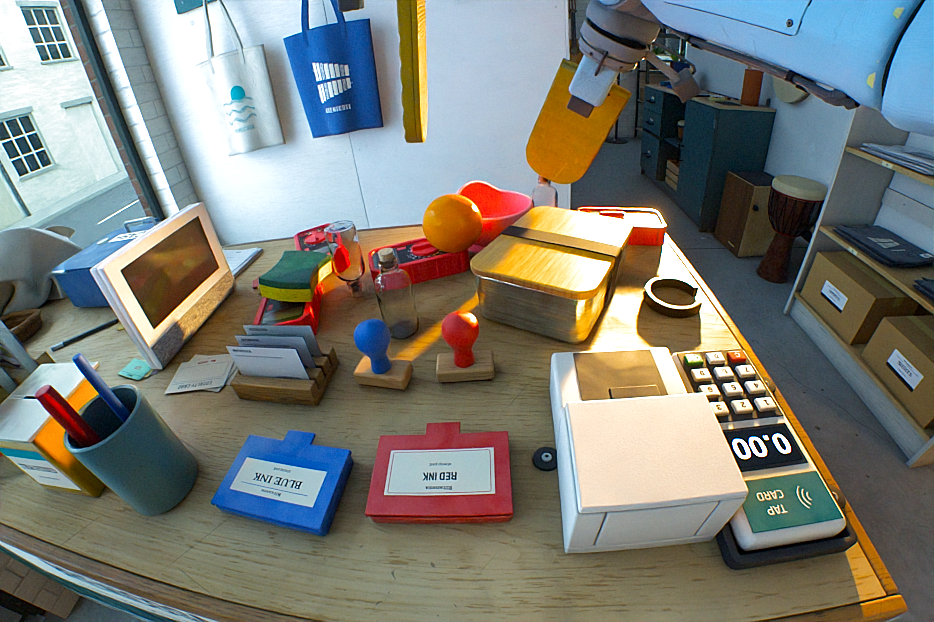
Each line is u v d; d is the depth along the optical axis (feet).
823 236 4.689
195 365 1.421
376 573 0.772
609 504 0.637
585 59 1.143
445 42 4.076
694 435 0.721
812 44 0.501
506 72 4.234
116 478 0.778
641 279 1.601
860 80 0.455
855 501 3.019
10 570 2.368
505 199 2.094
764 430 0.832
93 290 1.863
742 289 6.245
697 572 0.680
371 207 5.399
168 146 4.738
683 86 1.128
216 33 4.026
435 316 1.542
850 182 4.177
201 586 0.739
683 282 1.481
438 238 1.611
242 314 1.714
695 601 0.634
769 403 0.883
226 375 1.356
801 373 4.524
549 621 0.657
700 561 0.697
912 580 2.301
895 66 0.384
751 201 6.379
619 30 1.005
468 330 1.115
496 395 1.183
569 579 0.721
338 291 1.778
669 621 0.615
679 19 0.782
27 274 1.963
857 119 3.705
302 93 4.336
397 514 0.840
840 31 0.443
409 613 0.696
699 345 1.238
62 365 0.999
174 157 4.874
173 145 4.833
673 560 0.712
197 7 3.801
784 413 0.900
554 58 4.084
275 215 5.551
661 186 10.378
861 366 3.926
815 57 0.513
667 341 1.277
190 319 1.575
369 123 4.541
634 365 1.005
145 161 4.591
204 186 5.311
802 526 0.631
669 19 0.816
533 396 1.162
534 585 0.722
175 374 1.385
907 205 3.814
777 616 0.571
